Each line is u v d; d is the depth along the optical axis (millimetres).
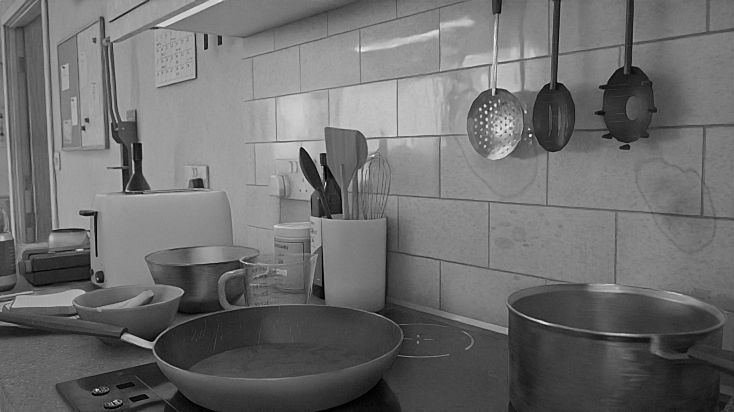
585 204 783
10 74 3956
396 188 1063
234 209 1564
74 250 1320
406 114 1032
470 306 947
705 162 666
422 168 1010
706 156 665
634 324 686
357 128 1137
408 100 1026
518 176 862
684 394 517
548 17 808
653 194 713
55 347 848
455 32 936
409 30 1014
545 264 836
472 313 944
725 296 658
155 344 681
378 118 1089
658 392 513
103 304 917
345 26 1146
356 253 994
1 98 7928
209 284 989
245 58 1451
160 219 1164
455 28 935
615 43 738
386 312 994
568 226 804
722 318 564
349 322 819
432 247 1004
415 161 1022
